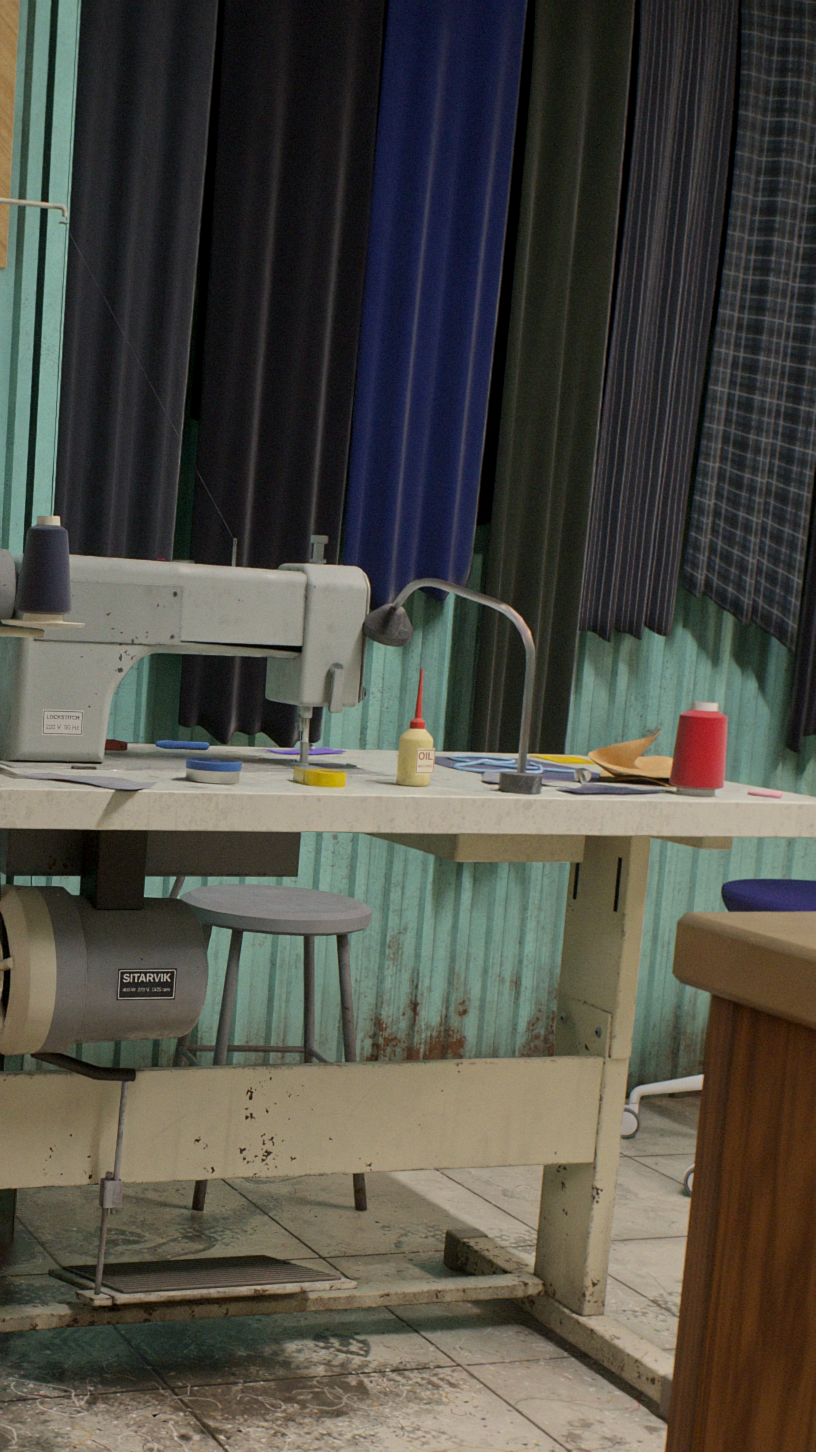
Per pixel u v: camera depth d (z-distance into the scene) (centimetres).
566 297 343.1
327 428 337.2
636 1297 277.0
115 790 202.3
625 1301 275.2
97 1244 287.8
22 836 222.1
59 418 320.5
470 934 373.5
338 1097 239.2
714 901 388.4
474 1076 244.3
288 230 328.4
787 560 366.8
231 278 325.1
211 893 316.6
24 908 214.5
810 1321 74.8
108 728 345.1
